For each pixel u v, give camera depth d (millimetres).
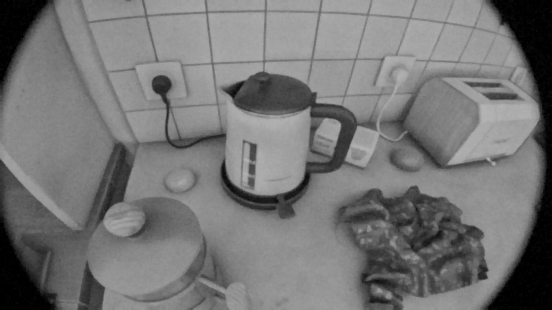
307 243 387
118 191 535
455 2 431
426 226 373
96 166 451
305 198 456
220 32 410
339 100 578
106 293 308
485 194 474
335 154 395
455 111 461
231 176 420
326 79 527
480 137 457
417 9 435
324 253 375
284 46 453
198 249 201
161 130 542
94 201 427
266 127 312
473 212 438
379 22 447
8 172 463
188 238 201
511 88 502
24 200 413
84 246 359
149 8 357
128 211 166
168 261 183
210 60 445
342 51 482
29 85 277
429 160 552
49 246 350
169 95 474
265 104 303
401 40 487
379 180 498
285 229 405
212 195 453
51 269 321
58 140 341
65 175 350
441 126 503
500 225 412
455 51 526
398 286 320
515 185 495
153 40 396
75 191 371
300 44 456
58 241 359
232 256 366
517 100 451
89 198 410
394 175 510
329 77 524
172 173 455
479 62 563
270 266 356
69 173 361
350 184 487
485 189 485
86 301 313
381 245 338
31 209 400
